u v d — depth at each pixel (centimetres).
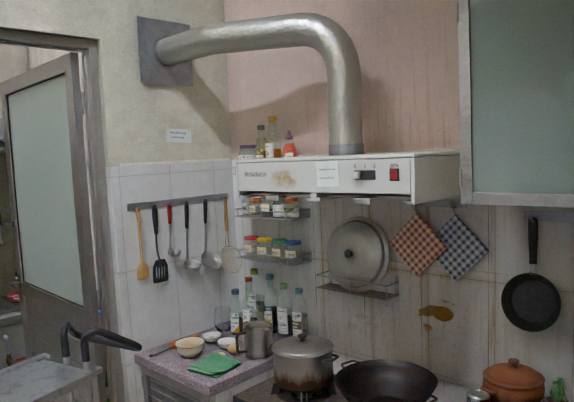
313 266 228.3
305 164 164.8
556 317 155.7
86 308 221.1
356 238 204.2
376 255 198.6
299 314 225.1
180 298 237.8
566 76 122.7
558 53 123.3
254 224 251.4
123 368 220.4
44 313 262.4
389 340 204.9
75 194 217.2
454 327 185.3
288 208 220.8
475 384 181.8
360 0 199.6
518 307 166.9
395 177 142.5
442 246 181.8
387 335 205.3
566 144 124.3
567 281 157.8
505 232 169.5
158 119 227.6
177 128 235.1
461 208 179.2
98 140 210.3
